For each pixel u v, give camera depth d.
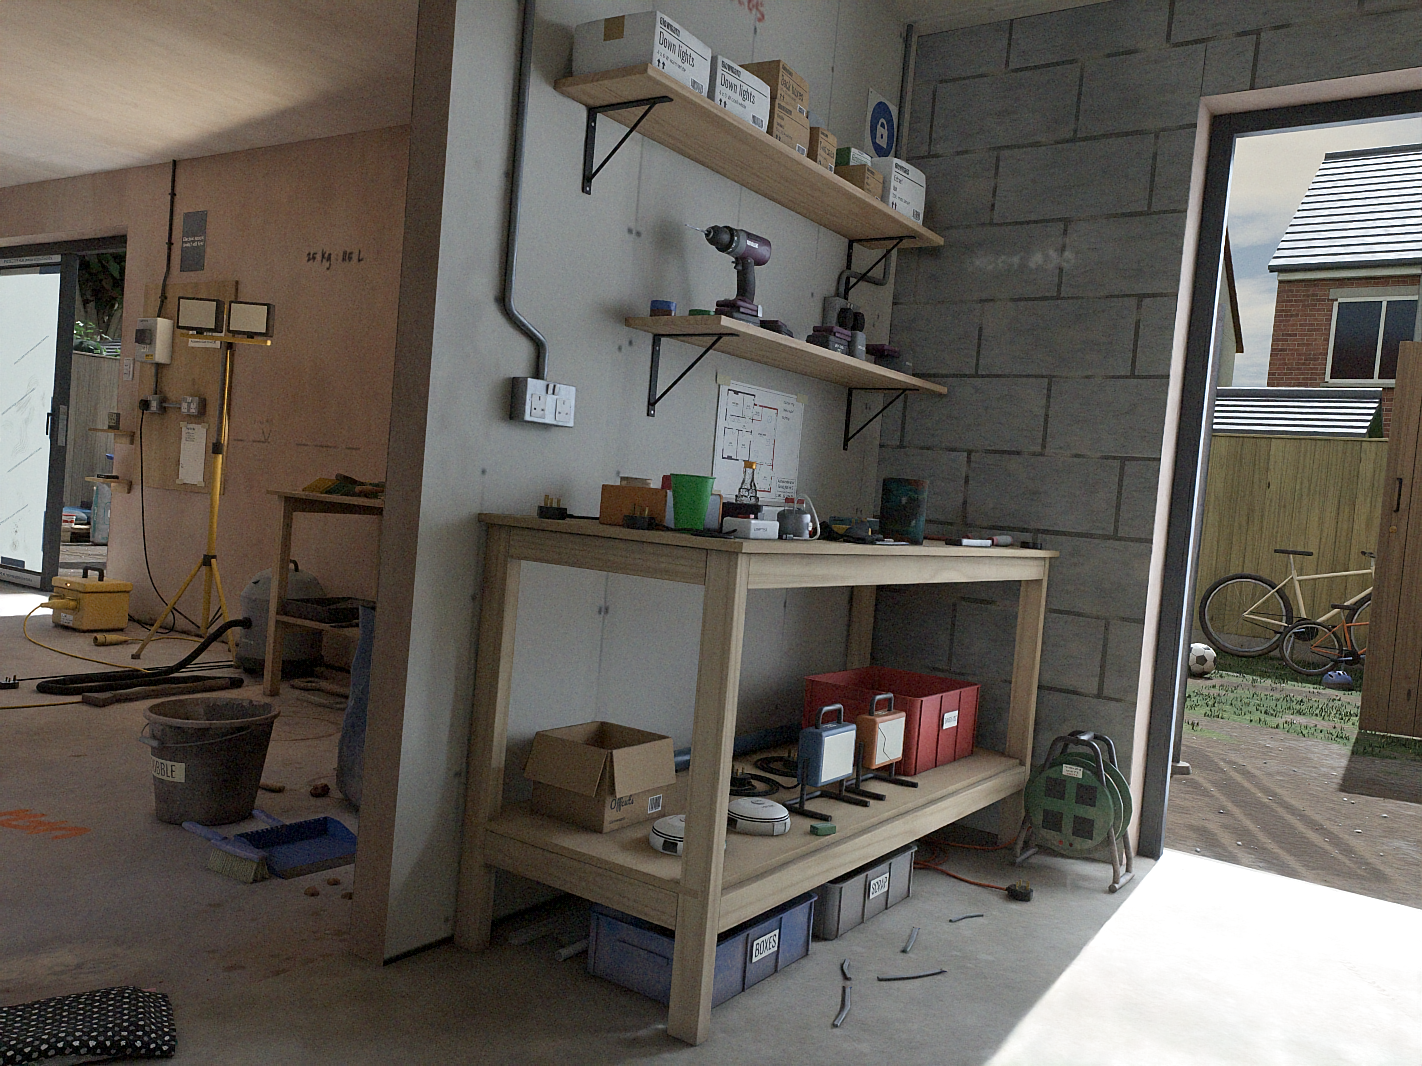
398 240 4.929
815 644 3.380
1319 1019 2.267
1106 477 3.208
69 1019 1.762
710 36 2.691
